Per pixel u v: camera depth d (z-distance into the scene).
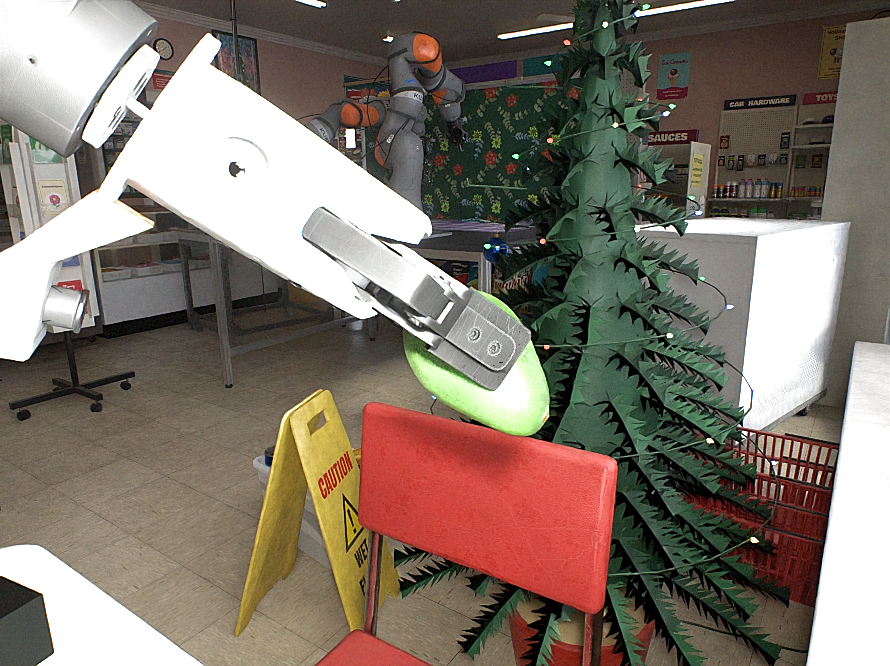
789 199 7.583
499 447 0.742
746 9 7.281
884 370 1.063
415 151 2.528
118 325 4.653
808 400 2.771
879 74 2.673
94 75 0.189
